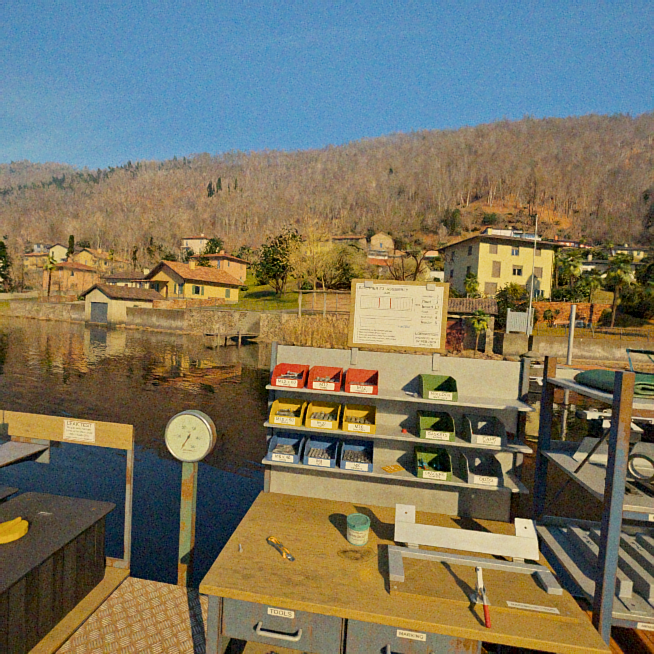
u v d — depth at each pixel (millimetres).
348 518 1534
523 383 1700
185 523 1944
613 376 1403
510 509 1740
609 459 1204
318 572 1326
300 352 1865
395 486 1814
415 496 1802
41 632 1570
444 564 1382
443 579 1300
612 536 1184
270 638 1221
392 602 1203
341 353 1835
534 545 1398
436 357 1765
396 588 1243
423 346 1760
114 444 2013
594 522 1686
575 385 1479
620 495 1178
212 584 1236
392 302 1775
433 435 1612
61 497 2019
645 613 1192
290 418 1702
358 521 1520
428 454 1781
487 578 1317
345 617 1164
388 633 1164
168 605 1811
